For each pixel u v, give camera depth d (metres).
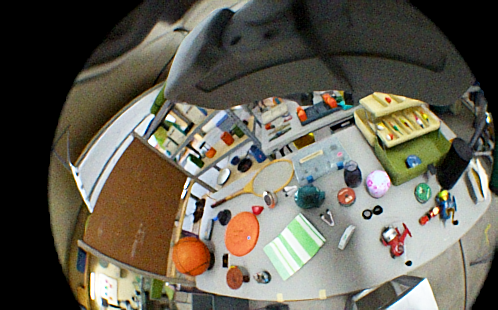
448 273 0.347
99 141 0.734
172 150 1.149
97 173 0.994
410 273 0.612
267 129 1.119
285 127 1.008
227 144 1.219
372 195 0.455
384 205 0.428
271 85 0.077
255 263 0.605
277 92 0.087
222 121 3.377
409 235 0.322
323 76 0.060
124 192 0.537
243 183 0.941
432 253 0.234
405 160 0.432
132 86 1.170
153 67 1.343
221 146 1.346
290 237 0.574
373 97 0.435
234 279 0.522
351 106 0.727
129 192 0.573
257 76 0.066
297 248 0.533
